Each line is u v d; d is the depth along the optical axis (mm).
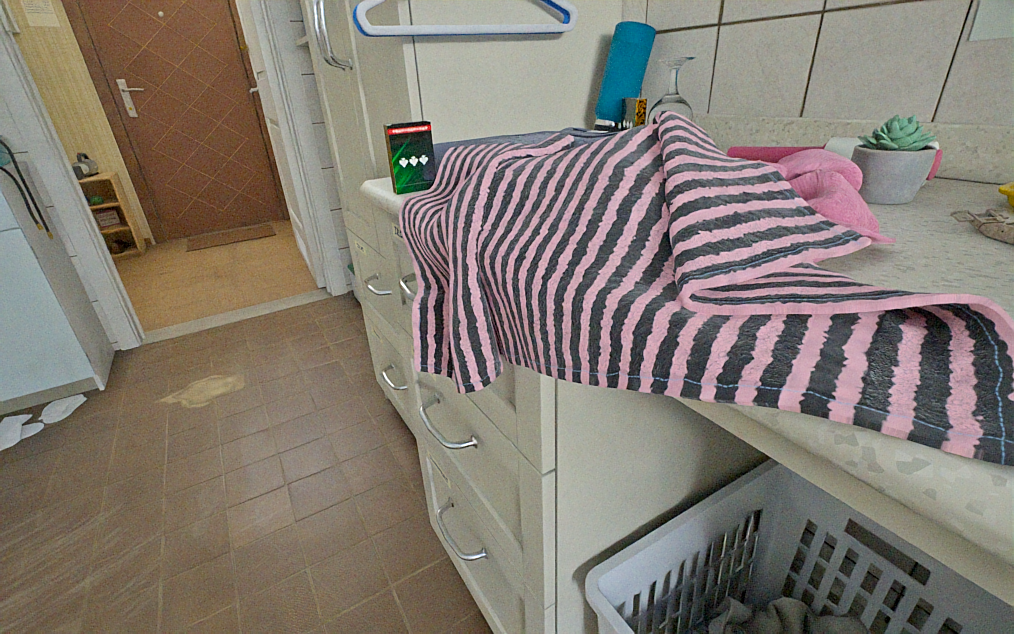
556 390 492
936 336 231
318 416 1666
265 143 3848
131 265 3284
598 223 372
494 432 619
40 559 1209
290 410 1704
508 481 645
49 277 1700
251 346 2146
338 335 2190
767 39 708
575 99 930
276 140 2758
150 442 1594
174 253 3473
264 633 1011
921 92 576
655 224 357
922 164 460
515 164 485
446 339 590
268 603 1070
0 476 1489
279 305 2521
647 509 678
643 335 293
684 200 344
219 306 2567
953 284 318
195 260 3299
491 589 863
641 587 675
